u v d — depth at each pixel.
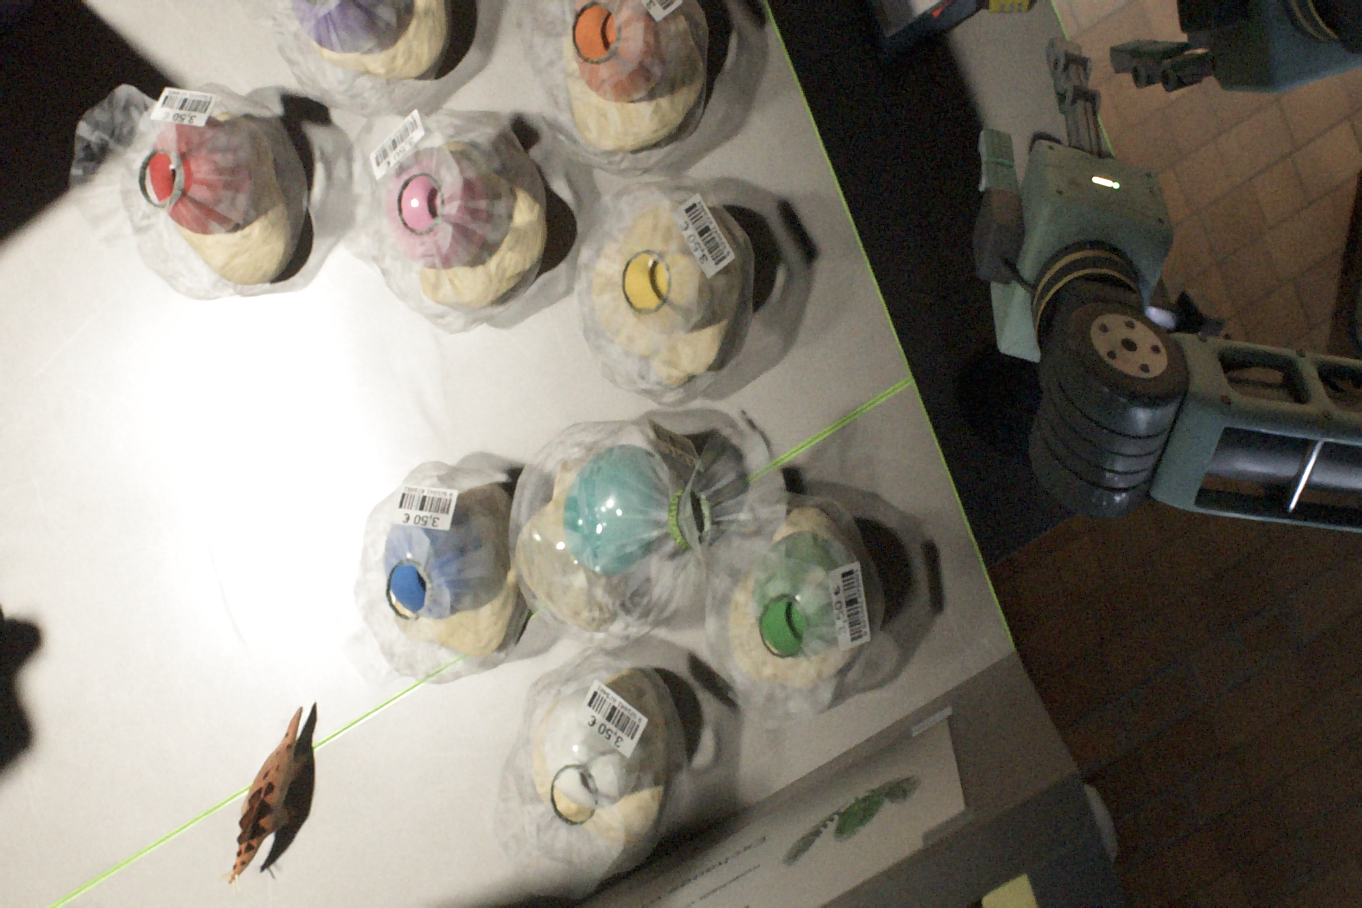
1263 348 0.770
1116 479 0.744
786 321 0.848
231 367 0.902
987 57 1.066
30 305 0.922
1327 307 1.706
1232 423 0.733
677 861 0.834
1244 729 1.735
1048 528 1.069
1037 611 1.770
